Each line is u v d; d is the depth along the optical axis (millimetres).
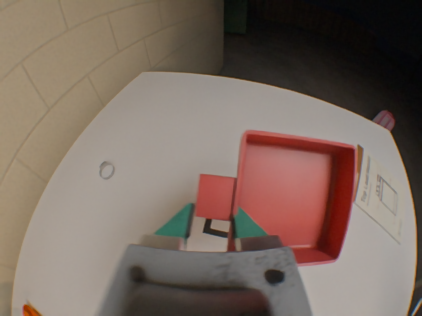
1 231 147
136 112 468
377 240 199
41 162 340
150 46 743
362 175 298
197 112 450
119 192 313
